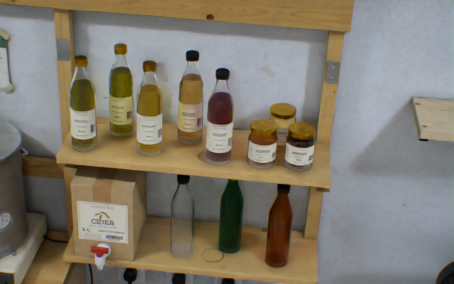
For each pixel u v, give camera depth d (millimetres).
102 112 2234
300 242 2299
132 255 2183
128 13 1999
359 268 2413
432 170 2216
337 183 2270
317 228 2294
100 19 2093
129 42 2118
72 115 2015
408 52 2049
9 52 2170
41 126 2278
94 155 2049
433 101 2085
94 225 2145
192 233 2313
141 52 2129
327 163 2065
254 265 2201
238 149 2106
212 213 2368
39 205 2421
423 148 2184
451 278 2155
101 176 2121
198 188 2328
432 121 1990
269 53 2091
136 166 2031
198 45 2101
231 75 2135
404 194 2265
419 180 2236
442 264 2373
